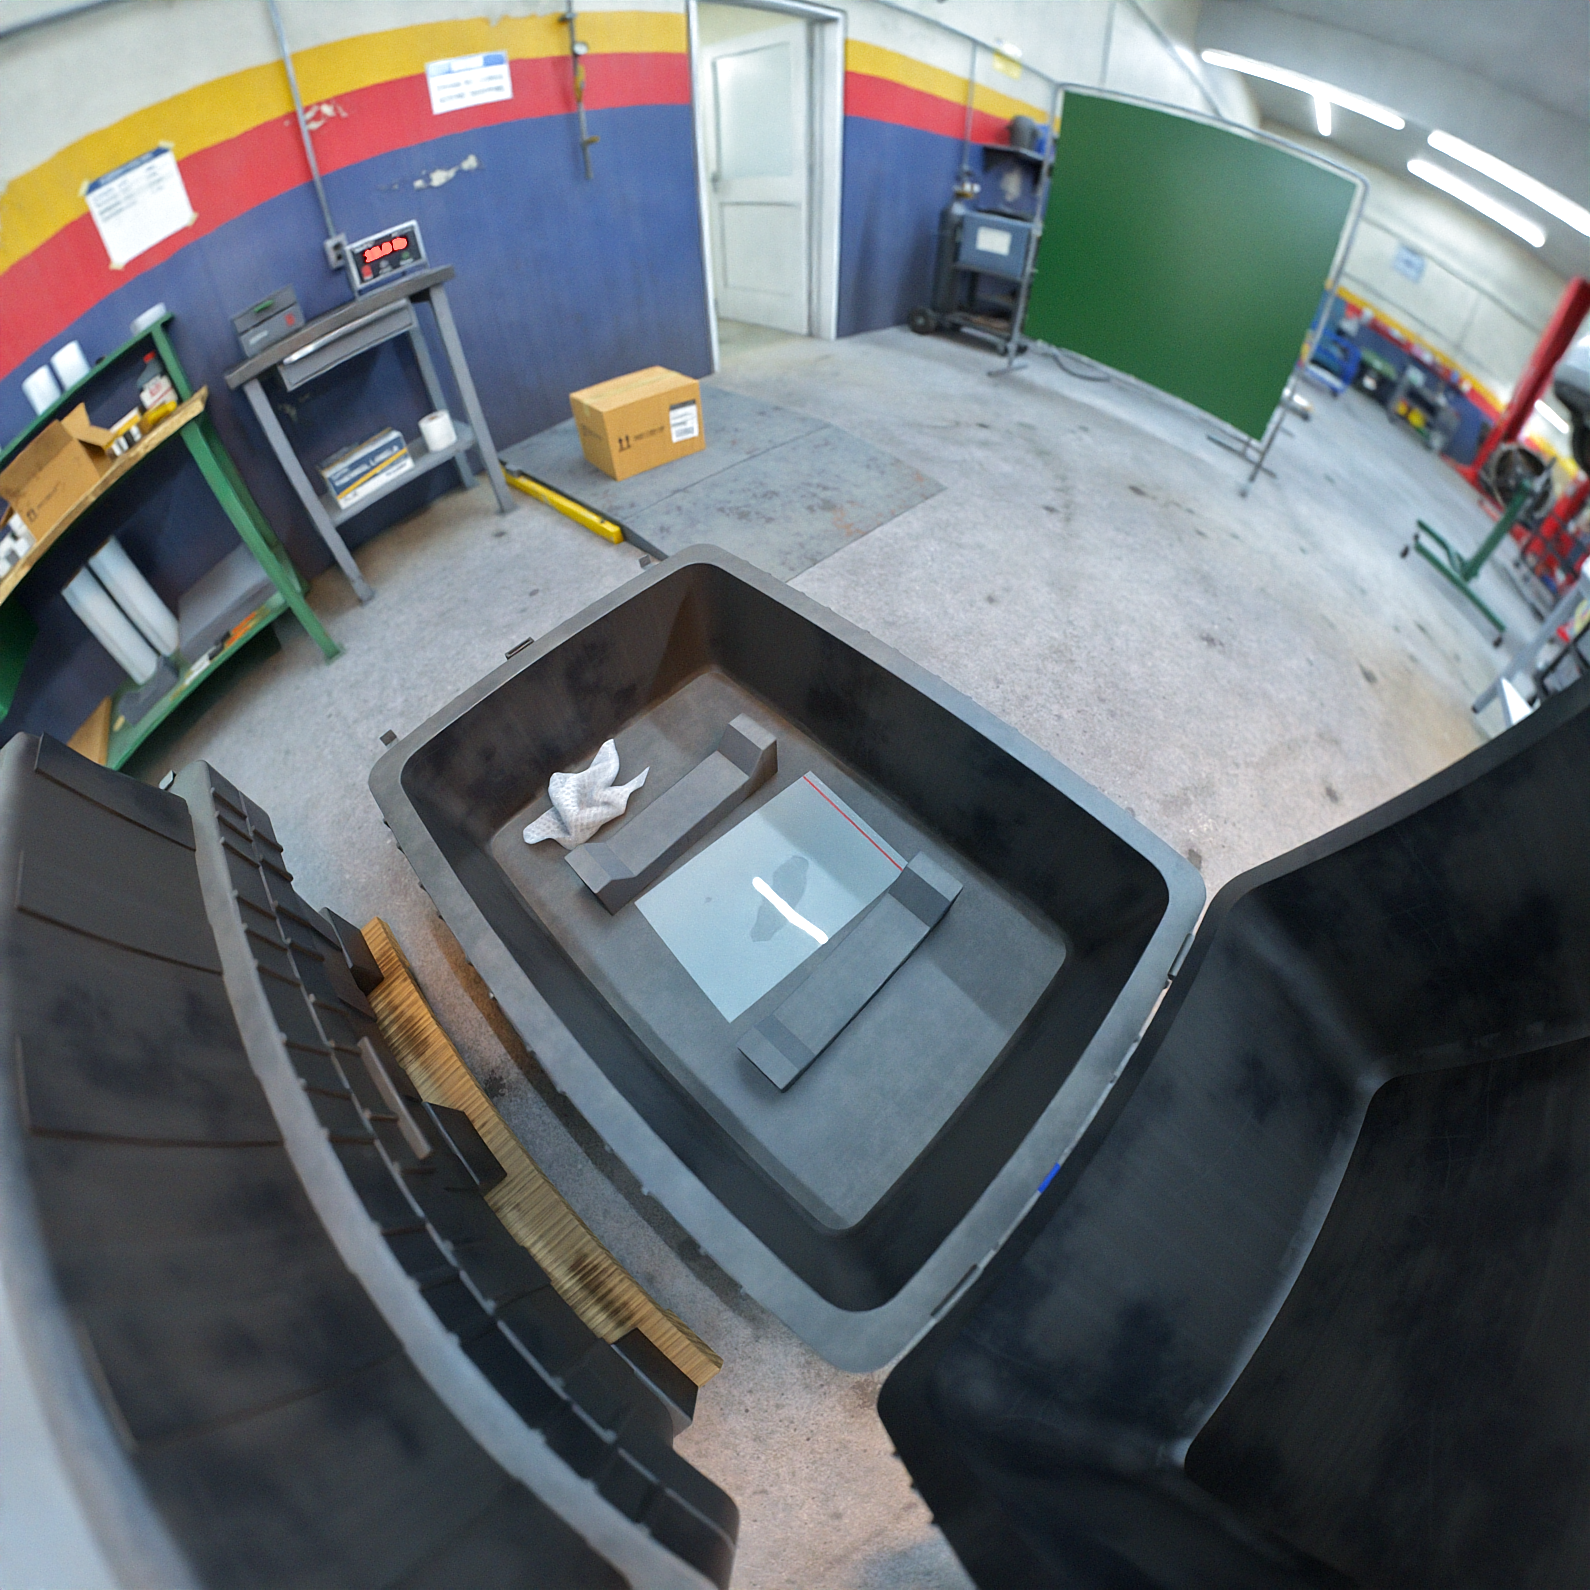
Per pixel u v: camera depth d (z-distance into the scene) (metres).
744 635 1.064
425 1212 0.373
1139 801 1.150
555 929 0.913
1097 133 1.200
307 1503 0.094
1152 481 1.950
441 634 1.445
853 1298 0.483
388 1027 0.774
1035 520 1.702
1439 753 1.255
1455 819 0.317
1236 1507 0.181
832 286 2.464
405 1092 0.591
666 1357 0.557
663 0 0.685
